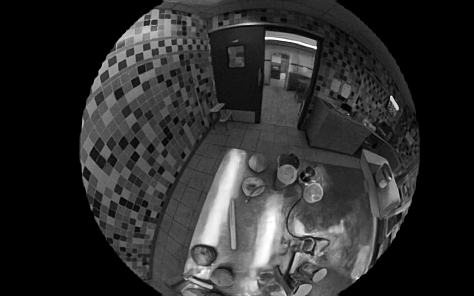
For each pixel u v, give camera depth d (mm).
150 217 609
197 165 1499
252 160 429
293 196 376
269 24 626
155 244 463
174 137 1135
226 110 2128
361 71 564
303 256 183
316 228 261
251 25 700
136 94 401
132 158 501
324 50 718
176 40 462
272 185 416
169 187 1077
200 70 1216
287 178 309
